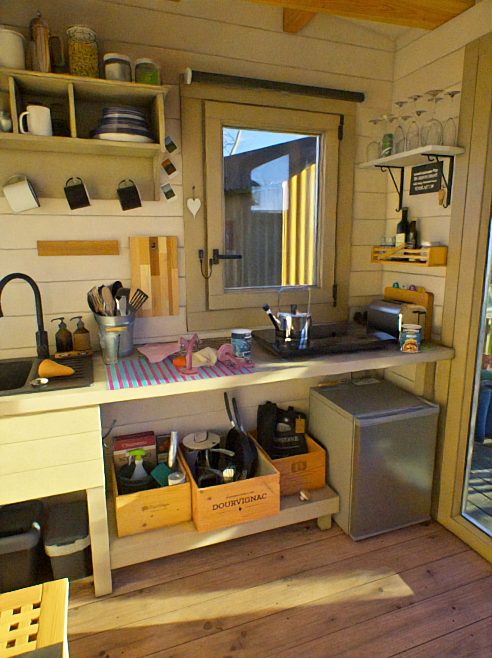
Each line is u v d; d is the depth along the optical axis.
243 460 2.169
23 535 1.675
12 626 1.048
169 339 2.121
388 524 2.063
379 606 1.689
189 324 2.124
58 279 1.898
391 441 1.976
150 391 1.537
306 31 2.086
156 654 1.497
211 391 2.249
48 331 1.923
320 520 2.132
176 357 1.883
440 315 2.104
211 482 1.902
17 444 1.441
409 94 2.194
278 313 1.992
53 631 1.023
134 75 1.859
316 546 2.019
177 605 1.697
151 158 1.931
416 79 2.142
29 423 1.442
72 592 1.760
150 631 1.584
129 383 1.546
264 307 1.942
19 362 1.808
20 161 1.758
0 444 1.423
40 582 1.812
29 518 1.773
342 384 2.362
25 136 1.576
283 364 1.776
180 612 1.664
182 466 2.014
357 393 2.225
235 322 2.207
